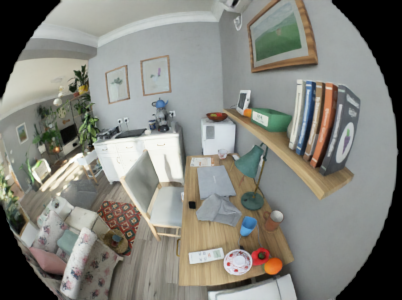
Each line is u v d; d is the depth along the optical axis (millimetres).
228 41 1039
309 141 219
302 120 251
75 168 2424
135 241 1057
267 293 208
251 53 607
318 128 189
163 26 1185
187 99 1766
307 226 309
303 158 244
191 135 2031
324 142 172
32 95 956
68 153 3473
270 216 514
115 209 1442
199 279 319
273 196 623
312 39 157
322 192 143
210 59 1487
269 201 663
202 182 856
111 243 905
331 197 222
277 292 193
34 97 1144
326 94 139
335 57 120
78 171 2296
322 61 183
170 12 966
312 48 179
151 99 1738
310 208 319
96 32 827
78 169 2382
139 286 586
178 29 1232
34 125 1445
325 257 147
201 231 542
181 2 757
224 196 734
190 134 2023
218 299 237
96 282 343
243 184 831
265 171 734
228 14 766
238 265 305
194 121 1926
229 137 1239
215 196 676
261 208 624
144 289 568
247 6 414
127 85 1580
